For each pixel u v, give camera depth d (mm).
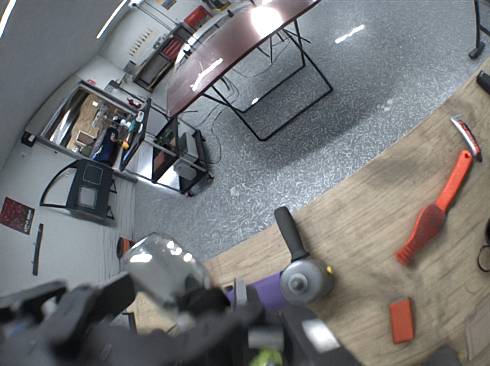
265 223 1510
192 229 2024
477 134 186
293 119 1658
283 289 287
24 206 1432
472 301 123
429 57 921
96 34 2772
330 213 368
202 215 1994
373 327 237
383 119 1151
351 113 1331
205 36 4806
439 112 257
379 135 1147
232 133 2131
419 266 228
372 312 251
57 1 550
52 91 2308
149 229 2651
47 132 3027
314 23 1964
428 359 130
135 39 4543
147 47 4959
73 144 8142
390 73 1172
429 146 267
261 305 75
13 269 925
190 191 2170
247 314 67
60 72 2173
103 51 4328
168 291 88
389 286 251
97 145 5731
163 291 88
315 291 256
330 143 1378
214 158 2179
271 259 413
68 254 1807
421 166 272
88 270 1955
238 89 2389
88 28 2037
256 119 1968
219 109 2490
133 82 5404
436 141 257
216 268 498
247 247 462
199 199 2108
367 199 329
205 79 1018
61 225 1906
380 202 311
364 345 231
